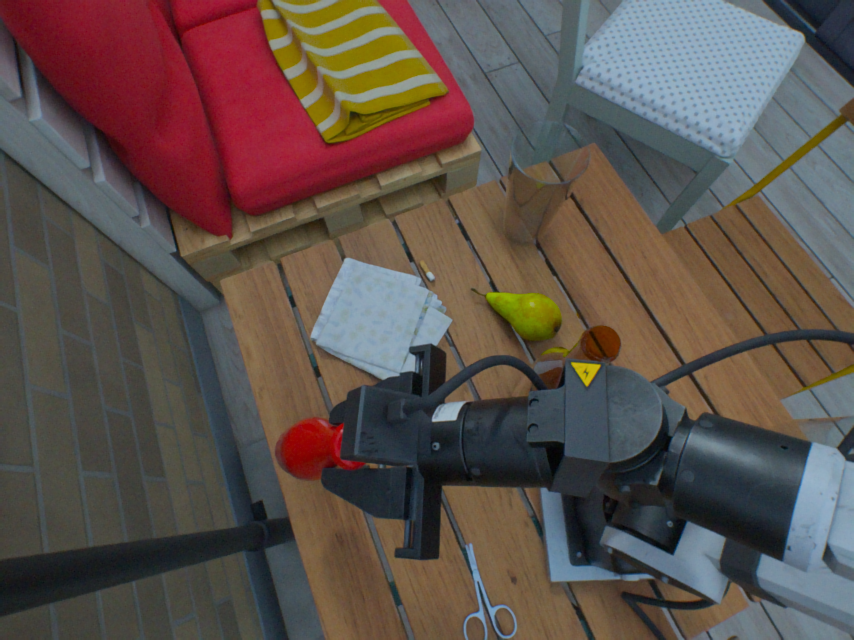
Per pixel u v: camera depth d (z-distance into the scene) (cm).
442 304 59.8
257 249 130.6
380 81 108.7
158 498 78.9
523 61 173.3
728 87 103.0
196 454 99.4
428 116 110.1
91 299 82.9
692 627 46.5
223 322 135.3
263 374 56.6
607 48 108.6
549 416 26.8
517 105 165.4
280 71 113.1
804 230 145.3
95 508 63.2
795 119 162.0
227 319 135.7
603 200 65.5
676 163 155.3
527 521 50.3
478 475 29.6
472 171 129.3
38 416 59.6
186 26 125.8
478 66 172.6
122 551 44.5
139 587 65.5
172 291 123.4
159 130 88.8
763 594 29.9
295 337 58.3
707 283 88.1
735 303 86.6
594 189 66.2
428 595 47.8
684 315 59.0
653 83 103.7
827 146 157.5
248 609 94.8
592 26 180.0
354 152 107.6
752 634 105.9
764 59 106.1
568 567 47.5
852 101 76.4
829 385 127.1
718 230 92.4
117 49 72.3
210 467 103.6
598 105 111.8
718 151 102.0
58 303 73.0
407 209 133.7
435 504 32.7
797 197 149.9
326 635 46.6
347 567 48.8
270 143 106.0
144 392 88.2
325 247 63.1
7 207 70.1
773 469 20.8
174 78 96.8
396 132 108.8
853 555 19.1
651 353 57.1
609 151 157.4
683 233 92.2
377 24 115.9
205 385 118.3
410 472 32.6
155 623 65.8
